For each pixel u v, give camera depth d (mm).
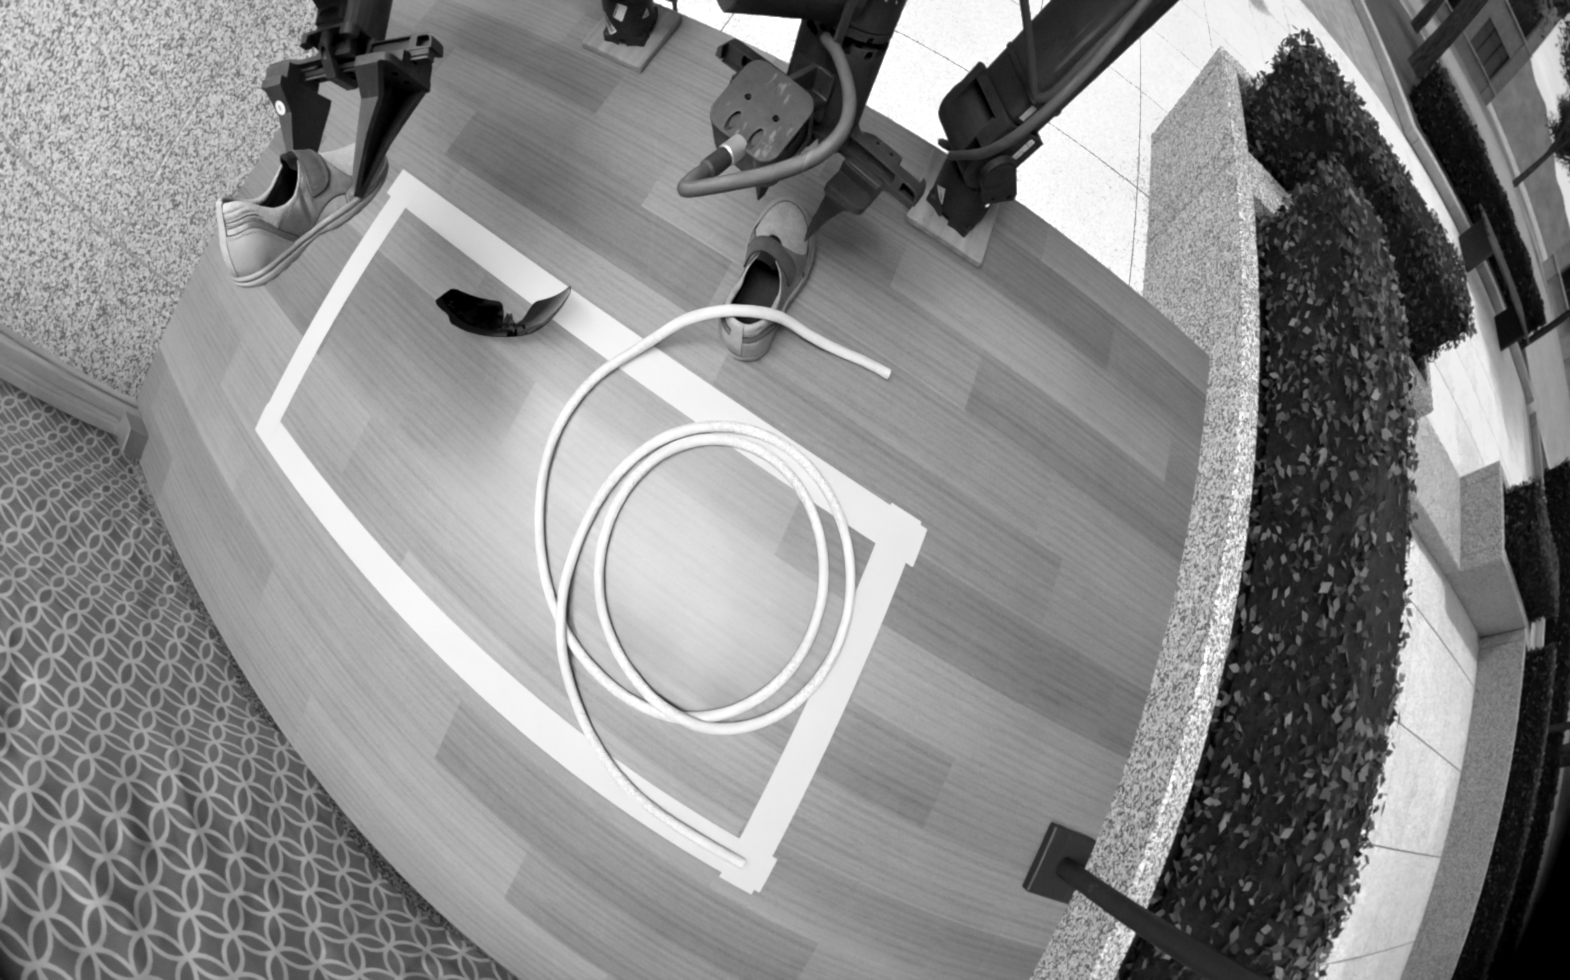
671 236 513
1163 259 1322
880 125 564
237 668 628
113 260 570
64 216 420
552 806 361
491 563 418
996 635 414
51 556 187
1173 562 432
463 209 517
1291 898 304
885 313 497
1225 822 513
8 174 259
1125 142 1587
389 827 338
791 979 321
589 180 530
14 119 243
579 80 571
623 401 465
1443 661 928
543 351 475
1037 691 399
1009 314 503
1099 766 375
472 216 515
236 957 134
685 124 554
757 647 410
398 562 412
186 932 113
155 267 688
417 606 402
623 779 366
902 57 1617
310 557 404
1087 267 525
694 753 382
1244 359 847
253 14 723
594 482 443
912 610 421
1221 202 1064
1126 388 485
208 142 736
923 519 443
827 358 482
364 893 286
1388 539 451
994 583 428
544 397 463
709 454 454
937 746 387
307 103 296
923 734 390
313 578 399
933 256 518
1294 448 711
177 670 280
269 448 431
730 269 505
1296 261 813
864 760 383
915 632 415
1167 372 493
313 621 387
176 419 430
